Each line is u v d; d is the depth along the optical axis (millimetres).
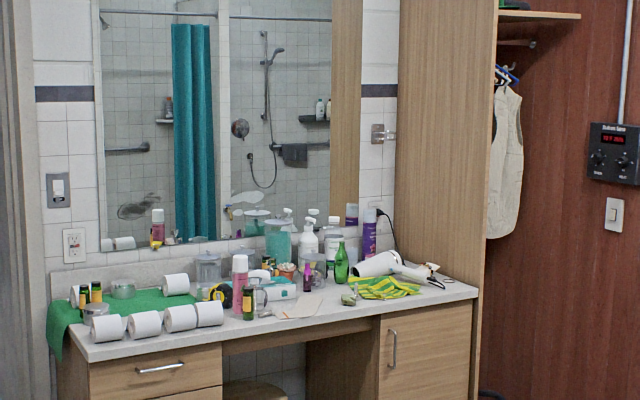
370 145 3092
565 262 3009
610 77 2756
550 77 3002
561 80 2954
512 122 3066
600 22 2773
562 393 3077
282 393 2731
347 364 2816
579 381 2994
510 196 3123
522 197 3188
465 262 2815
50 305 2541
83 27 2497
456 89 2783
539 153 3084
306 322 2436
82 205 2591
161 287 2669
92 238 2625
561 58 2946
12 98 2539
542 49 3027
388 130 3120
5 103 2659
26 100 2441
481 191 2707
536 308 3167
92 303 2369
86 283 2621
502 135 3006
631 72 2674
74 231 2586
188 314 2271
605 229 2826
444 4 2804
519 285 3244
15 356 2844
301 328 2514
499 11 2630
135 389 2225
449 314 2740
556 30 2956
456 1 2745
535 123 3091
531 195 3142
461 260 2834
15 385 2914
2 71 2637
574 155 2927
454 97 2796
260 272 2616
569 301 3007
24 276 2628
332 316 2479
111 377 2184
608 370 2865
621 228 2755
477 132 2701
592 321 2913
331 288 2738
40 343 2589
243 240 2895
